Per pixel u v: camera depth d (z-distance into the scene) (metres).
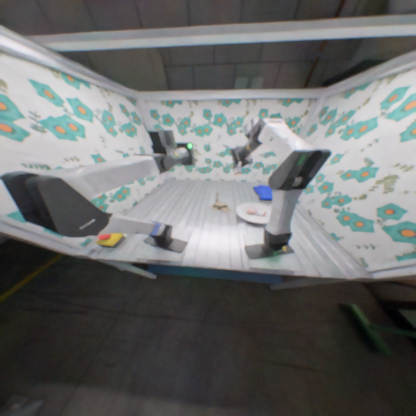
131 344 0.739
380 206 0.391
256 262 0.425
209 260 0.442
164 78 1.080
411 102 0.344
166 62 1.028
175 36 0.288
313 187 0.679
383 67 0.390
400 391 0.608
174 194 0.911
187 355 0.704
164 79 1.081
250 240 0.512
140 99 0.698
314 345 0.739
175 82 1.121
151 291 0.986
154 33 0.287
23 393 0.600
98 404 0.576
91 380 0.632
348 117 0.518
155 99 0.696
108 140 0.557
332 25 0.261
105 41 0.302
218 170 1.081
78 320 0.833
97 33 0.293
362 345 0.740
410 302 0.773
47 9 0.877
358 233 0.445
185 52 0.977
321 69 0.983
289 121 0.751
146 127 0.815
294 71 1.004
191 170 1.104
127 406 0.572
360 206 0.446
